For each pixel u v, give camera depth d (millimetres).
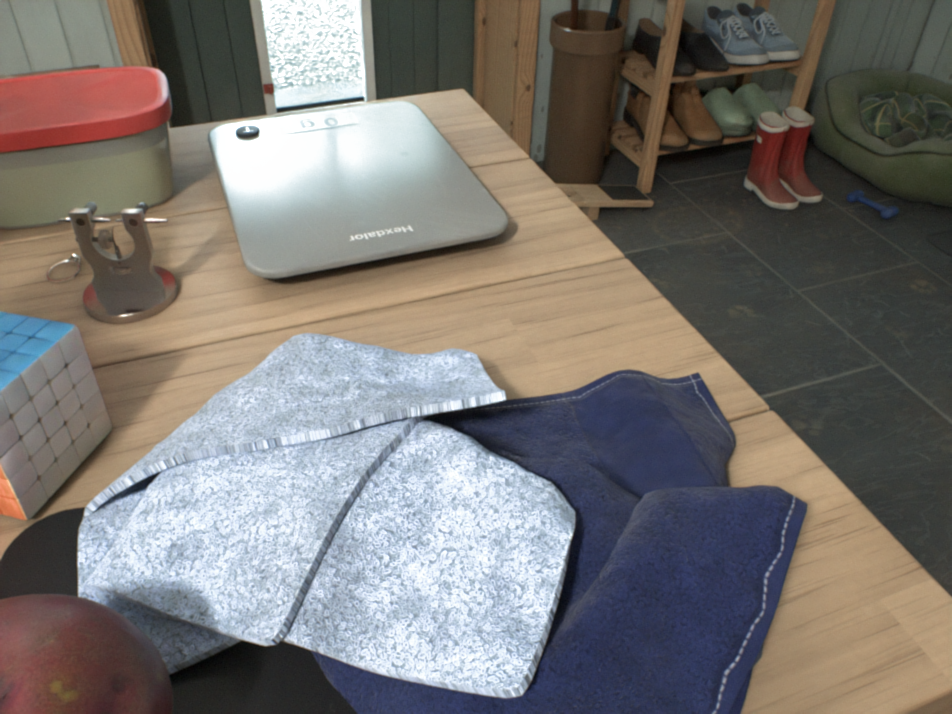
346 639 275
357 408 346
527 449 372
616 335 448
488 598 277
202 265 497
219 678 286
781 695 287
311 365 383
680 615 272
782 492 291
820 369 1781
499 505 296
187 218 541
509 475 304
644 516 294
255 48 2278
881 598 319
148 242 444
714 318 1923
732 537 285
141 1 2060
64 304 464
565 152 2327
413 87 2522
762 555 279
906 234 2236
